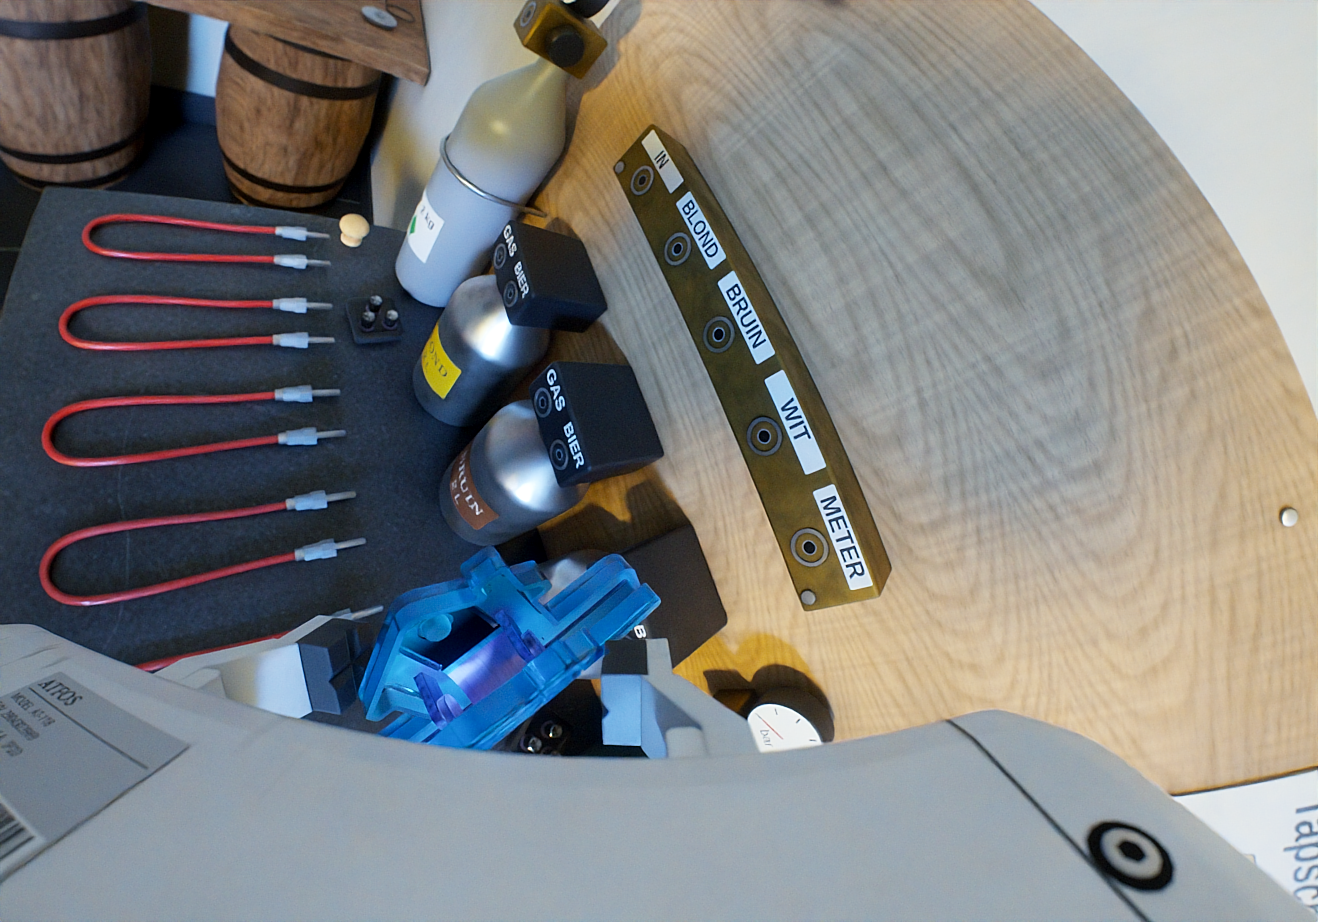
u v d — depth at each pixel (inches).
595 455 11.38
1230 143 4.31
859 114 8.32
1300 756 2.74
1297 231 3.69
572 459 11.51
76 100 17.35
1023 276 6.66
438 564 15.62
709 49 10.75
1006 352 7.10
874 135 8.20
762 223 10.54
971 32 6.19
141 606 8.00
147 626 7.94
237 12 19.34
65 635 6.15
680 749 2.03
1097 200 5.42
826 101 8.79
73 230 8.52
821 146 9.11
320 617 3.32
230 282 13.04
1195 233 4.29
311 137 34.85
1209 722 4.20
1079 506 6.31
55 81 14.79
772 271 10.54
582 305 13.87
